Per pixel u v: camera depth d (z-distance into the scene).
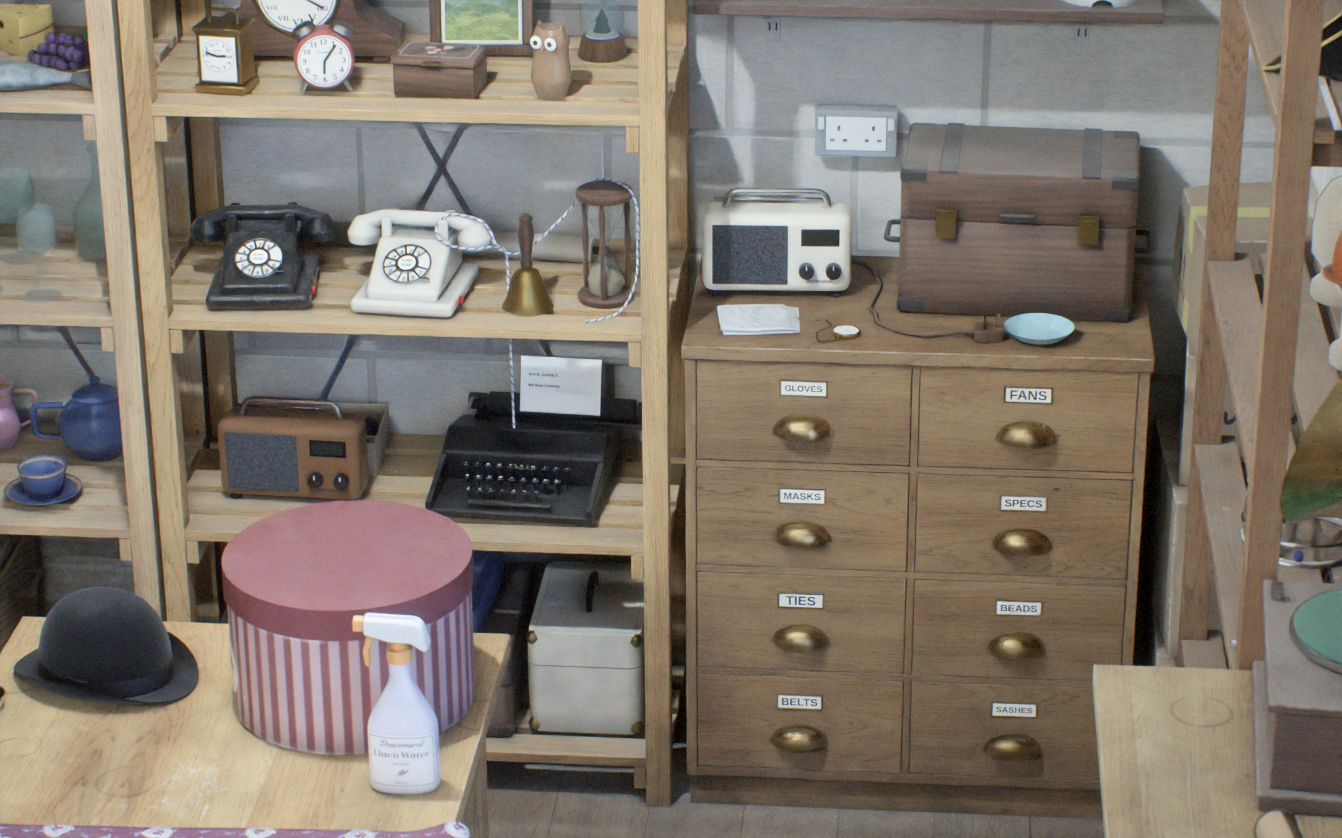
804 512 5.248
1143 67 5.348
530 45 5.284
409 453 5.689
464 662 4.158
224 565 4.115
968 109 5.406
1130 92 5.368
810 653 5.355
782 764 5.449
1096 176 5.125
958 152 5.243
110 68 5.036
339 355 5.705
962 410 5.146
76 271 5.419
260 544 4.174
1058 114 5.395
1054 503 5.200
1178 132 5.389
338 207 5.586
